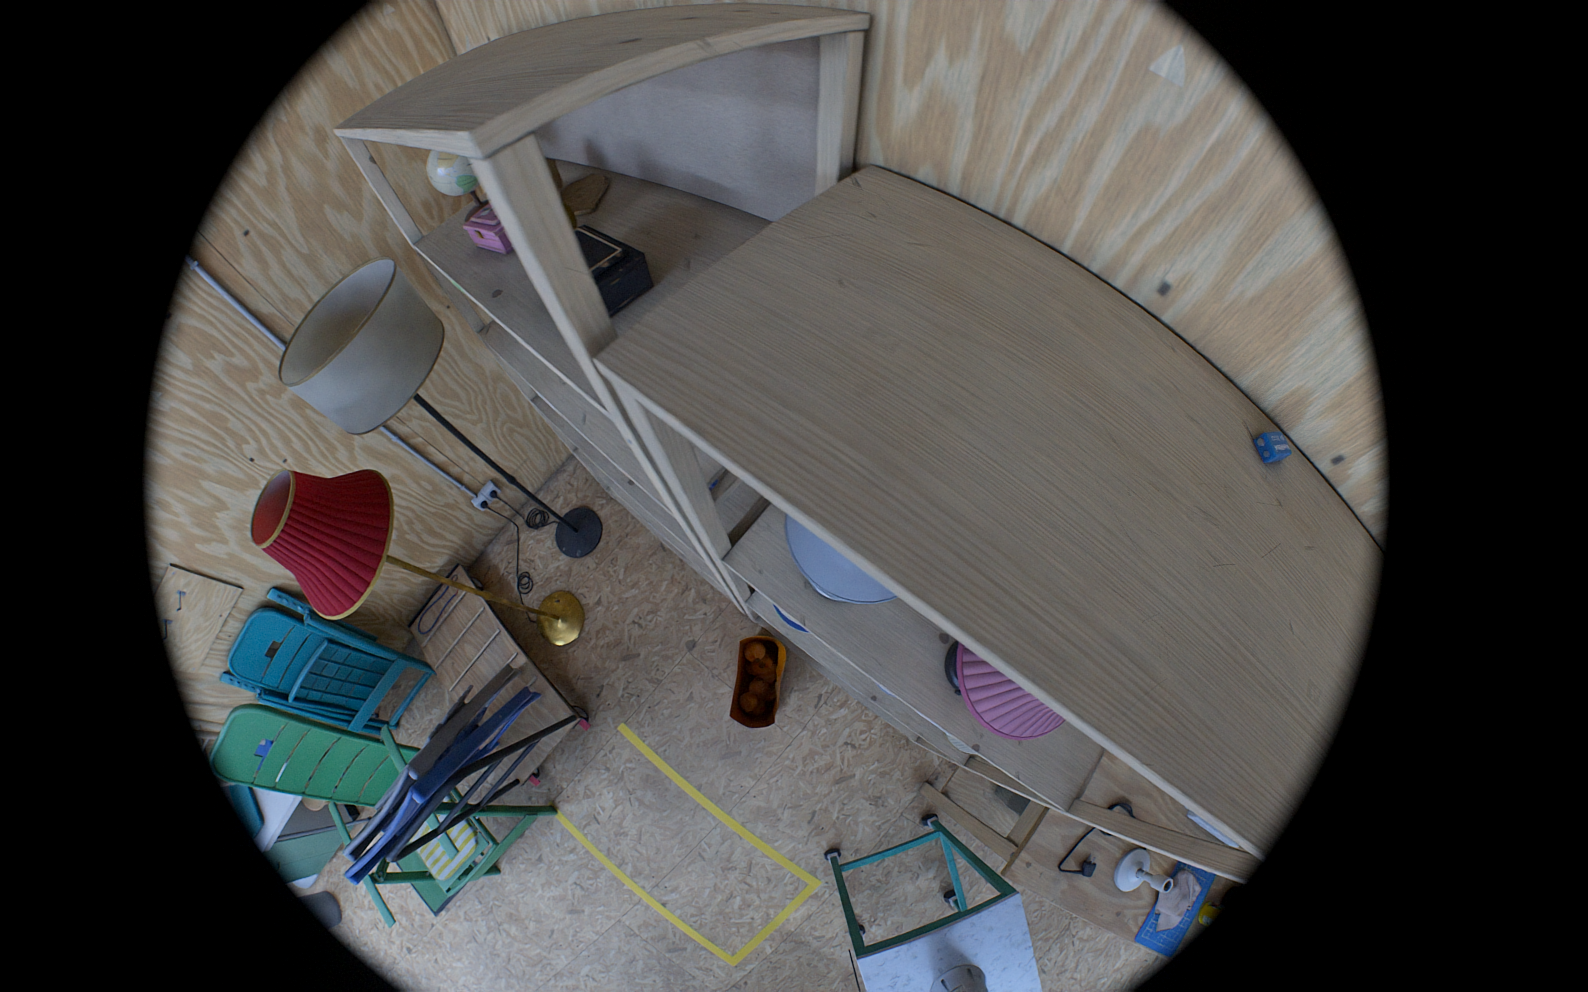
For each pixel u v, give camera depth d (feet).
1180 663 0.617
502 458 5.794
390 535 2.340
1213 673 0.594
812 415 0.887
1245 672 0.578
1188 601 0.670
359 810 4.344
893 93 1.100
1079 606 0.695
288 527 1.679
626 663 5.709
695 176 1.966
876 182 1.307
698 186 2.020
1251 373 0.868
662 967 3.696
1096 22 0.533
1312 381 0.685
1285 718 0.505
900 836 4.541
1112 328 1.003
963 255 1.118
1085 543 0.746
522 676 5.092
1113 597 0.694
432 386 4.146
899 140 1.249
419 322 2.419
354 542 2.109
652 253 1.847
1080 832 2.242
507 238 1.901
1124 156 0.773
